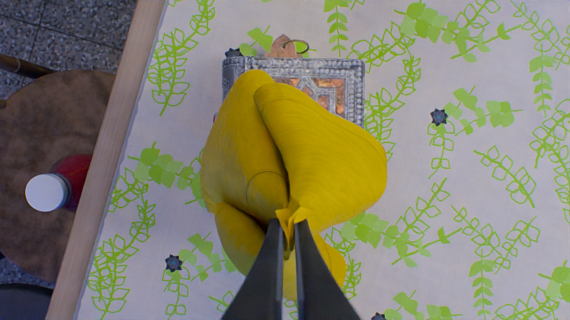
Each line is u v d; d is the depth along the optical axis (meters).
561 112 0.428
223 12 0.427
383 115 0.427
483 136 0.428
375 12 0.427
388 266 0.428
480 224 0.428
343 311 0.084
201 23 0.427
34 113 0.725
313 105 0.254
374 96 0.427
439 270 0.428
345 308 0.085
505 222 0.428
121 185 0.427
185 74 0.427
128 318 0.427
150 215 0.427
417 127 0.428
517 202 0.428
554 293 0.429
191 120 0.427
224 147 0.268
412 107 0.428
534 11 0.428
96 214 0.428
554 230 0.429
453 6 0.428
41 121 0.725
